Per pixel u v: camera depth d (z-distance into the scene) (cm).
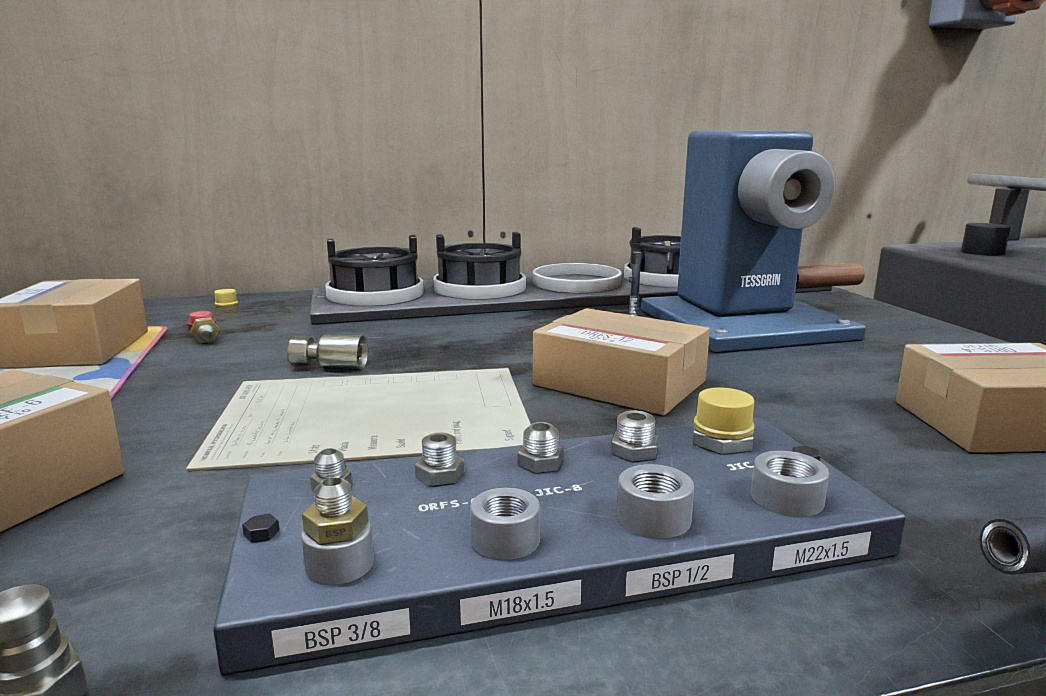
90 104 76.6
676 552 29.5
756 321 67.1
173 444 44.5
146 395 52.7
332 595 26.8
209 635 27.8
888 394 52.9
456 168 88.6
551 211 93.4
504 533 28.6
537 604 28.3
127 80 76.8
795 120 98.6
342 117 83.5
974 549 33.5
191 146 80.3
